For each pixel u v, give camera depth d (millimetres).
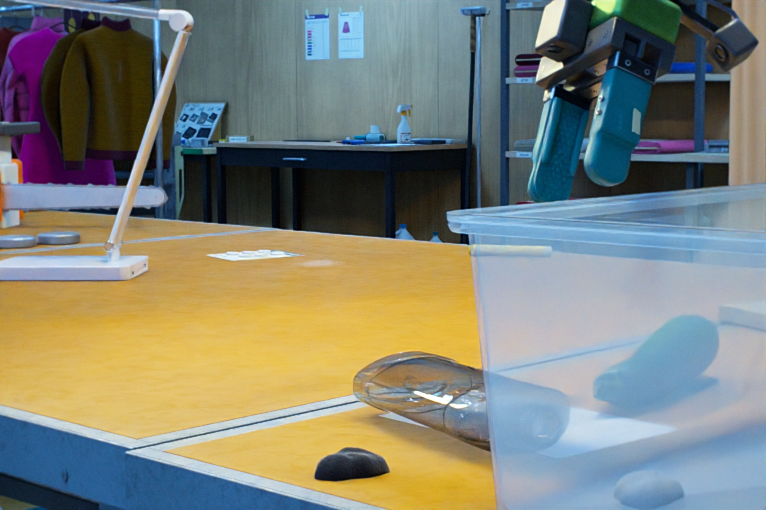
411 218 8853
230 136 9439
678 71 7098
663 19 959
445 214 8661
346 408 1116
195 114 10093
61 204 2746
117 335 1474
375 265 2088
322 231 9402
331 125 9270
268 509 885
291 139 9538
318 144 8478
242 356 1346
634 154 7115
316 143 8687
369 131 9042
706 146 6651
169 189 8583
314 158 8406
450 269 2032
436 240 8444
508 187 7706
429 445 993
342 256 2213
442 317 1581
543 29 986
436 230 8720
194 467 939
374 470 911
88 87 6987
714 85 7349
